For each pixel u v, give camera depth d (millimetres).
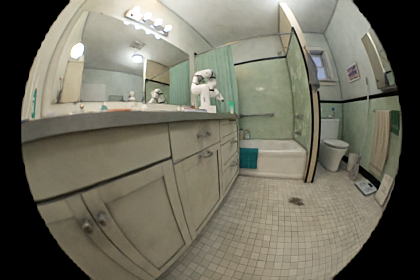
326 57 1067
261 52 1708
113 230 152
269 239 458
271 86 1736
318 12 527
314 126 878
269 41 1581
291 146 1506
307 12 664
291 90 1570
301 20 902
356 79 568
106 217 138
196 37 1564
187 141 477
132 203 239
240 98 2050
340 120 1137
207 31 1578
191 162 498
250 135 2045
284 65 1547
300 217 542
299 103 1264
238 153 1301
